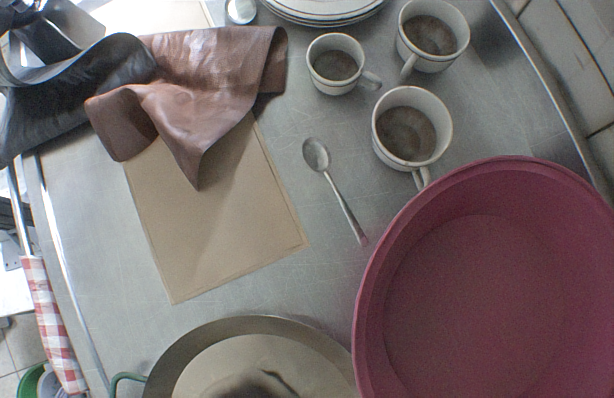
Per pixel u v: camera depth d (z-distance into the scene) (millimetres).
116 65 429
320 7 434
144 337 409
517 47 367
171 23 471
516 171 319
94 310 416
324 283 412
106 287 420
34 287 440
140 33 471
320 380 391
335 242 418
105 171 443
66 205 438
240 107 413
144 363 404
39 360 1275
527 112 402
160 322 411
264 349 399
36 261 454
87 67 447
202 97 423
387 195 424
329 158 429
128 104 387
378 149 384
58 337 433
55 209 438
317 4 437
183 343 381
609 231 302
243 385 393
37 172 441
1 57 308
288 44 460
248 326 391
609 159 317
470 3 408
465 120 435
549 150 389
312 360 395
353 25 461
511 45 375
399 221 312
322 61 439
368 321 316
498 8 368
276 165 435
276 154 437
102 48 421
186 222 426
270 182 430
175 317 411
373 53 453
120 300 417
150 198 432
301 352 397
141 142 428
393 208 422
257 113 446
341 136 437
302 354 396
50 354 424
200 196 430
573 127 342
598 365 300
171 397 392
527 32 362
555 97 348
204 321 410
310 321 406
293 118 443
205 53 441
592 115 320
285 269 416
